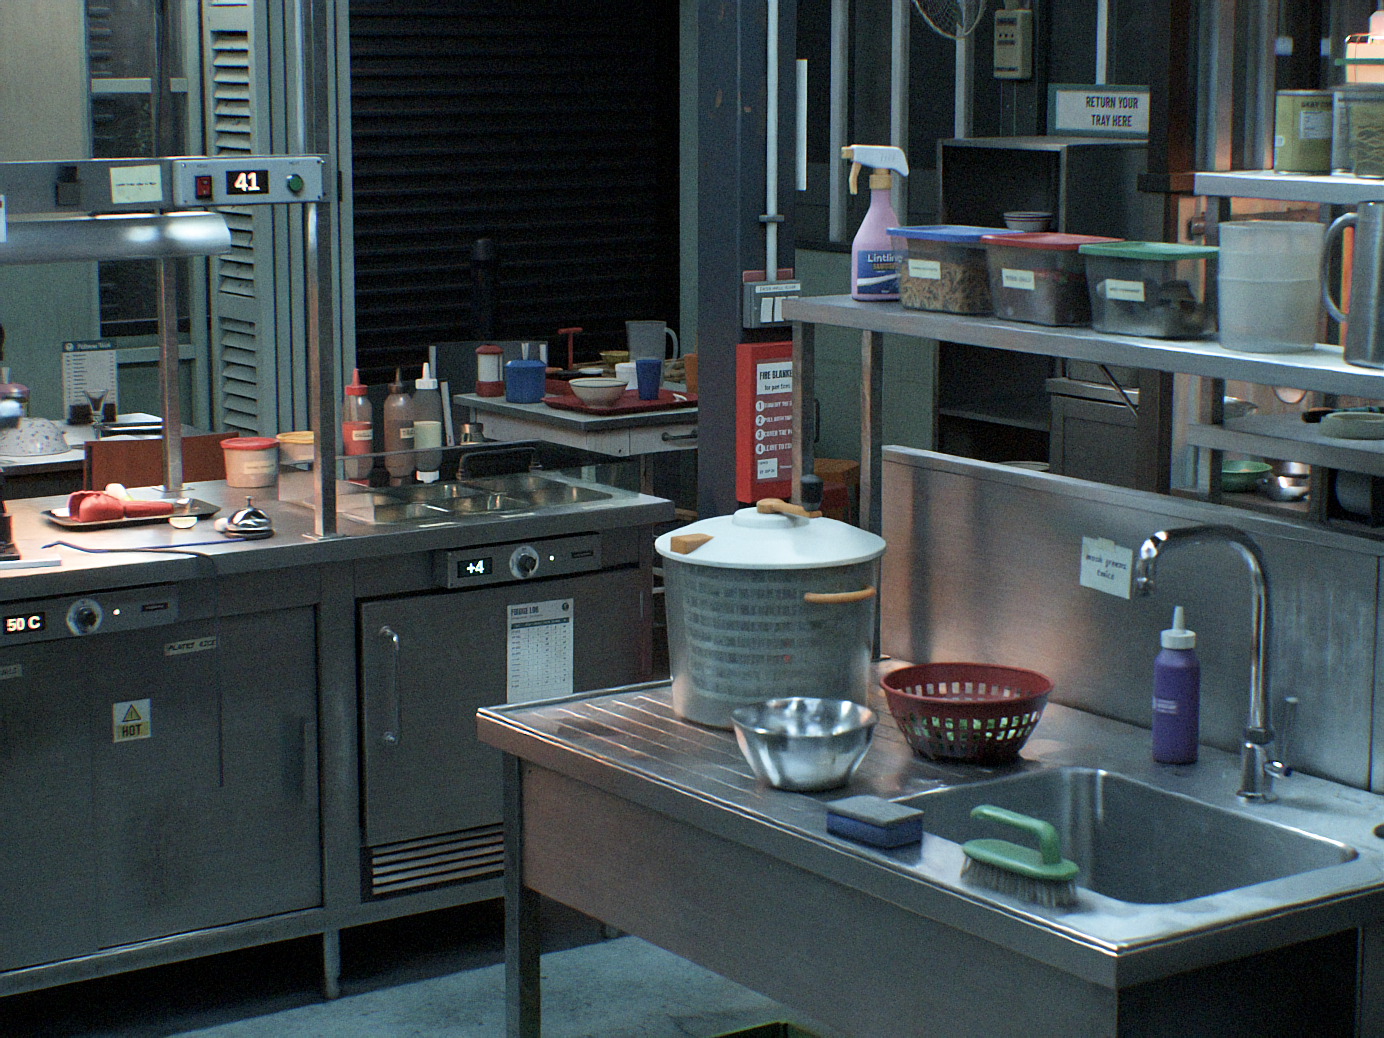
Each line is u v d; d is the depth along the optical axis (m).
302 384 8.477
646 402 8.117
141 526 5.226
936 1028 3.268
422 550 5.200
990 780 3.647
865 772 3.681
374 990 5.401
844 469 8.868
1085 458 7.530
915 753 3.781
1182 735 3.717
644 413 7.904
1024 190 8.201
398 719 5.219
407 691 5.277
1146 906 3.119
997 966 3.167
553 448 7.959
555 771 3.907
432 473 5.694
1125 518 3.924
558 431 7.929
